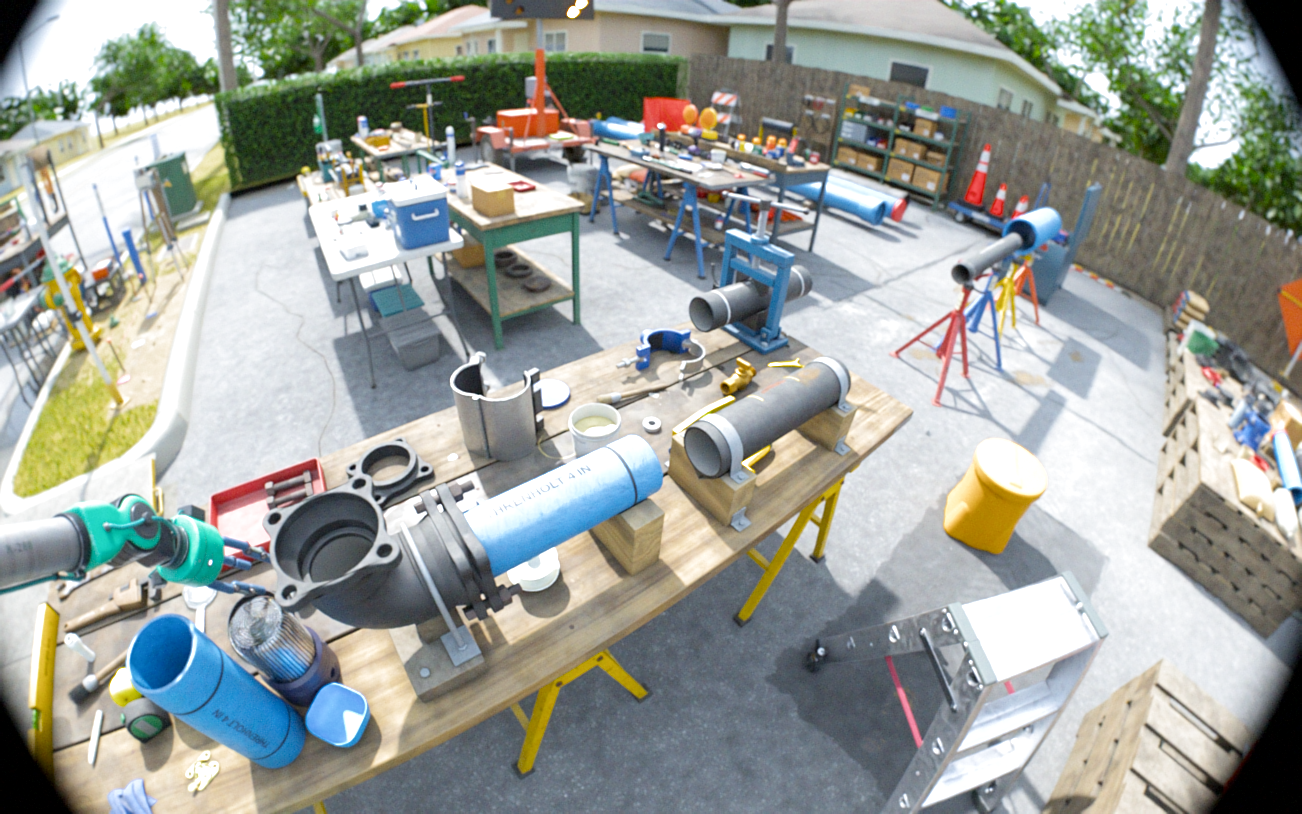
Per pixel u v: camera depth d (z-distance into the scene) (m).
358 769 0.602
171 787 0.476
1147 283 4.861
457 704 0.723
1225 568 1.469
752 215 4.593
